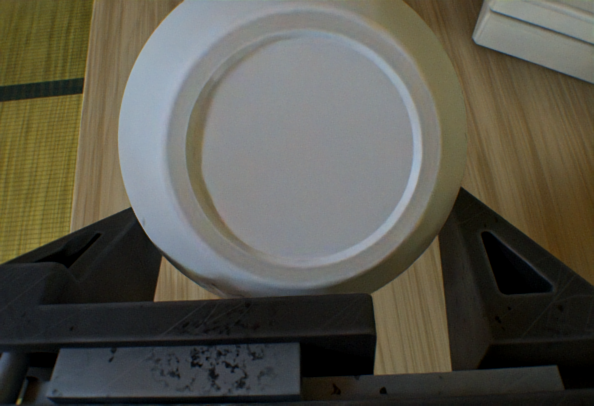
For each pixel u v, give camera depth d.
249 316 0.076
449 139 0.100
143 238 0.126
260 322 0.075
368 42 0.093
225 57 0.091
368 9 0.095
